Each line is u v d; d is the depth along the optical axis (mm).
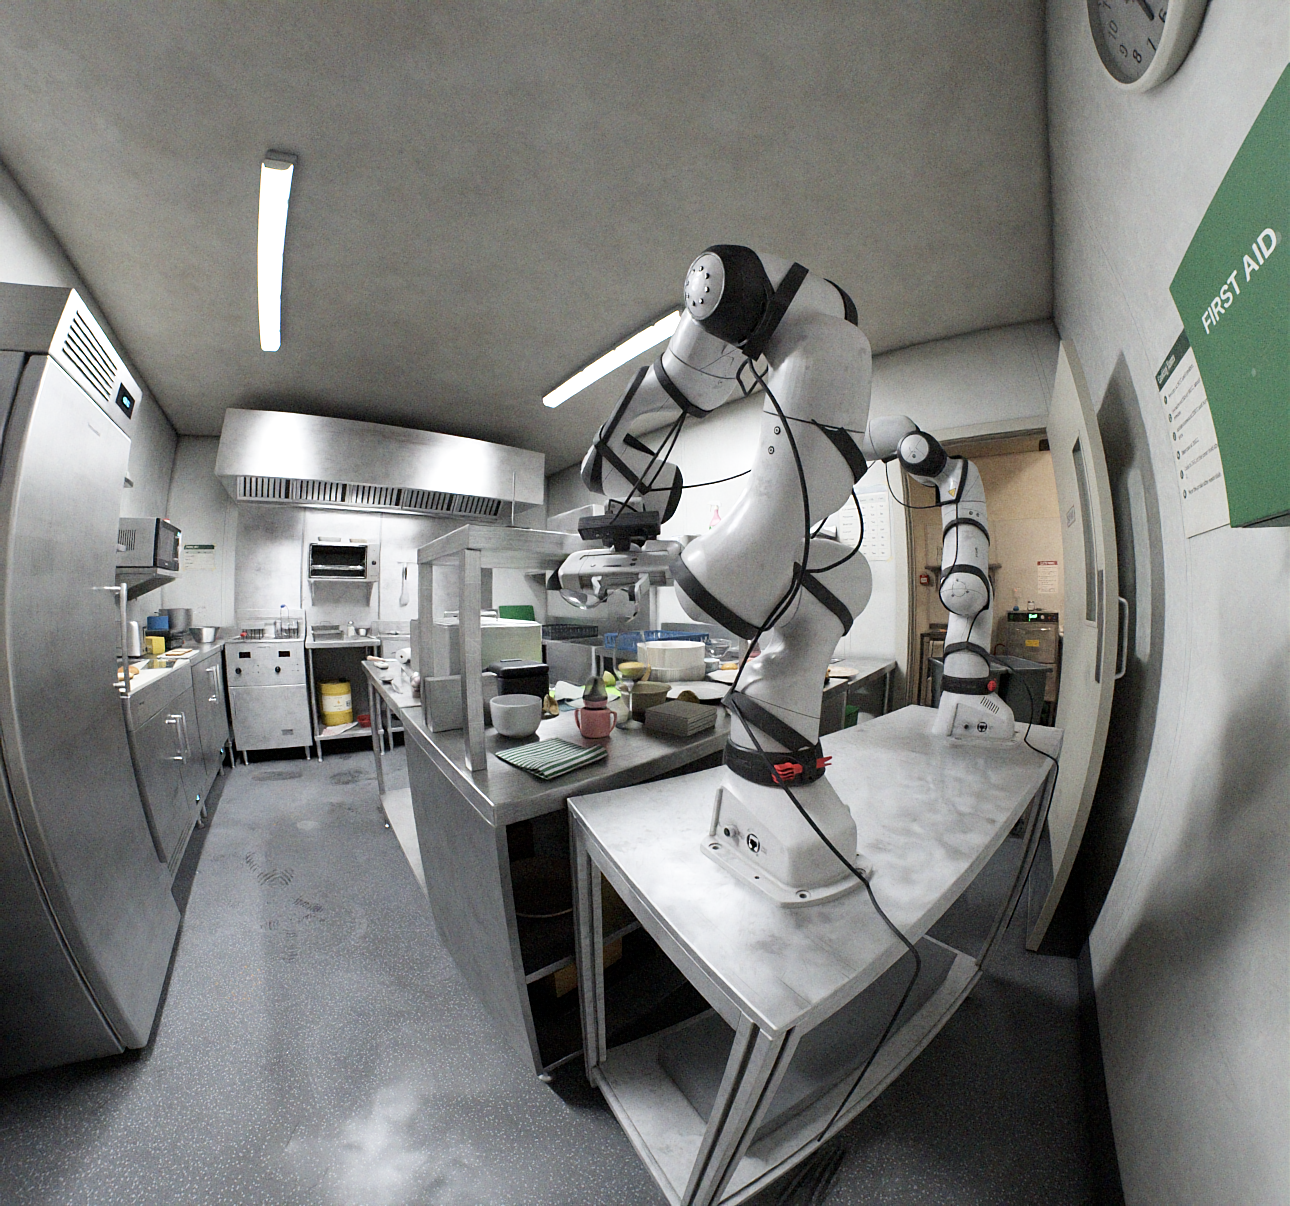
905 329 1612
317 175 716
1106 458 910
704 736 876
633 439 722
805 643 448
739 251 314
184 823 1018
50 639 407
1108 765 842
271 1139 254
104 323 805
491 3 329
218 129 398
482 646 1284
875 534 2018
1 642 267
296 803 1885
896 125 565
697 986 288
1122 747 744
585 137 797
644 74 565
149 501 1826
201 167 478
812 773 416
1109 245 388
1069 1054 302
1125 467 737
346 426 2402
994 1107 286
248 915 933
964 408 1577
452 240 1207
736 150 818
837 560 445
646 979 874
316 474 2295
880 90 471
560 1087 591
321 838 1606
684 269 1453
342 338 1707
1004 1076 342
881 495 1980
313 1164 242
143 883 585
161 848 765
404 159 771
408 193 923
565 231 1231
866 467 374
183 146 386
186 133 358
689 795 626
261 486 2612
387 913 1199
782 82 534
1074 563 1046
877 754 722
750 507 419
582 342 2043
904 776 603
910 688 1899
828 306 355
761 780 431
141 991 362
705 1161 215
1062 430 963
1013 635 2553
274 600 2849
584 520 641
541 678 1095
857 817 499
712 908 352
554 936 682
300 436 2201
